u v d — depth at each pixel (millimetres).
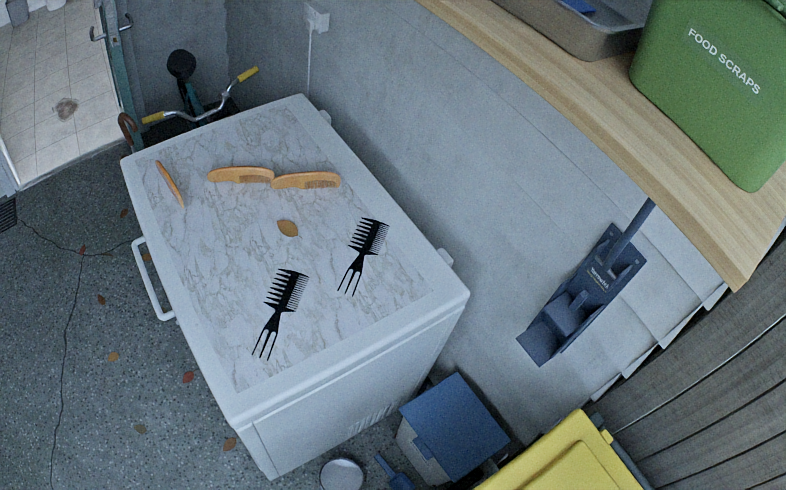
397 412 1779
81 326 1729
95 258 1934
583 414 904
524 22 498
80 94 2588
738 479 724
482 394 1567
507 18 496
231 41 2327
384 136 1423
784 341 583
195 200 1175
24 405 1450
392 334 1048
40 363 1580
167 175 1130
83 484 1346
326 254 1141
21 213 1987
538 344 1082
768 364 621
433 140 1229
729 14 312
